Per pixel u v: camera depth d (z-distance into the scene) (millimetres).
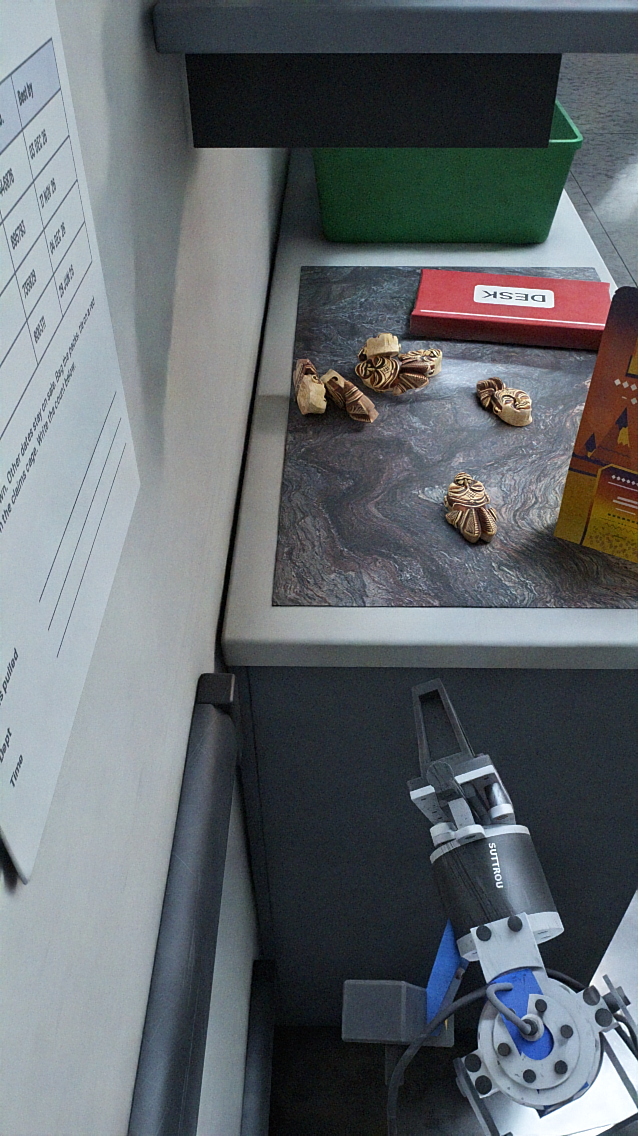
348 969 1230
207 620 708
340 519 860
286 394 1036
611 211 3924
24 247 275
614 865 1024
